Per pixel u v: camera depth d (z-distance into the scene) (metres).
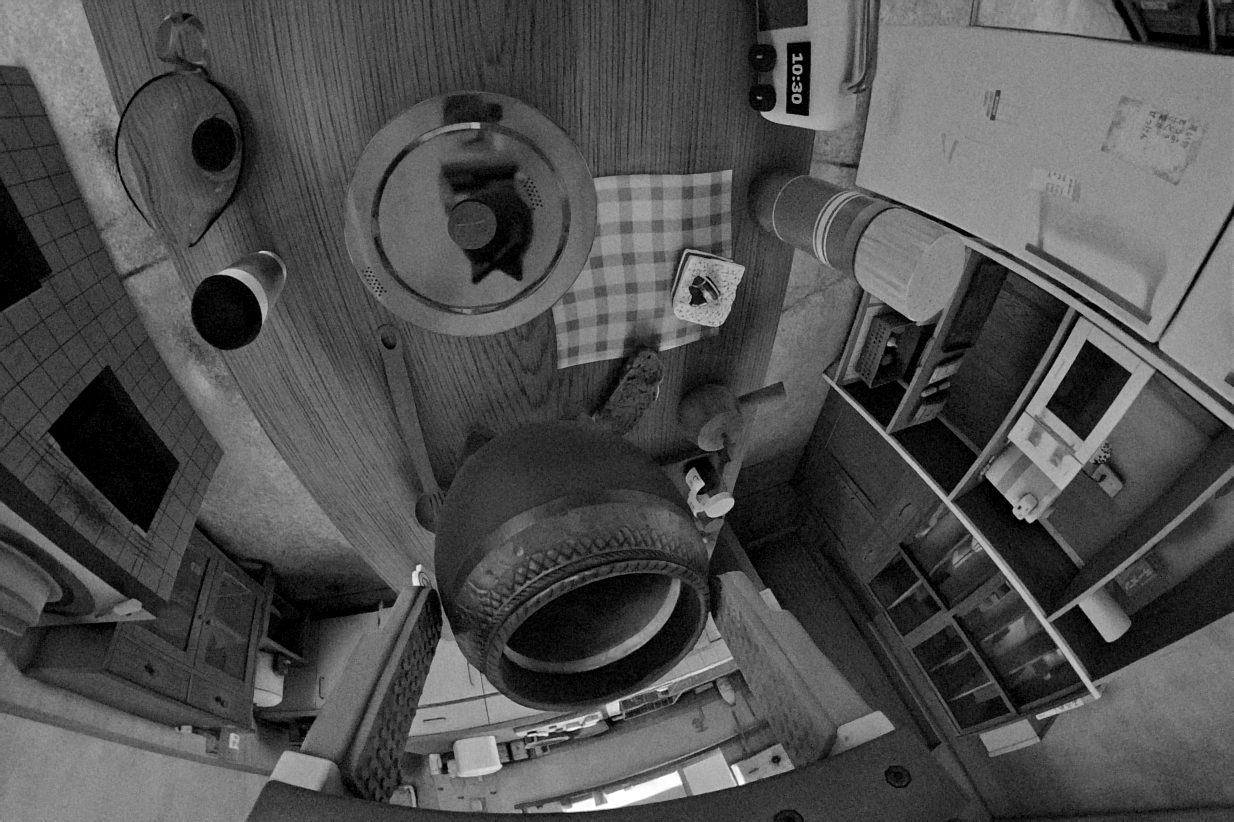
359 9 0.197
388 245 0.258
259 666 1.208
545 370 0.490
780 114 0.315
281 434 0.411
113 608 0.479
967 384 1.476
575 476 0.118
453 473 0.546
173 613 0.792
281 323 0.337
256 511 1.255
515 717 1.478
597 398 0.545
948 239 0.240
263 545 1.373
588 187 0.276
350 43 0.213
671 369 0.555
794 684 0.079
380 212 0.241
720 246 0.454
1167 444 0.643
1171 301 0.373
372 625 1.760
